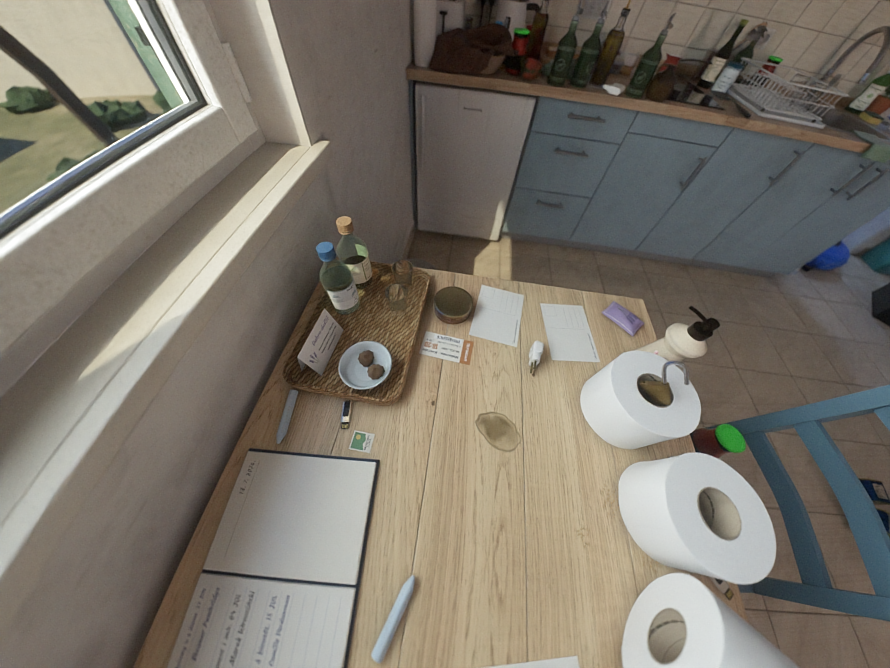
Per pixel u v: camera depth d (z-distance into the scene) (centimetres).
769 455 63.4
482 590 36.0
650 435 40.0
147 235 36.8
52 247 26.0
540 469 44.9
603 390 45.0
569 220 167.9
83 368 27.3
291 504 39.0
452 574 36.7
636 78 108.6
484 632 33.7
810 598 50.4
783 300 178.4
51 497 21.0
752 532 32.6
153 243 40.7
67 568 24.1
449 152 141.3
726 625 25.7
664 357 49.6
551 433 48.3
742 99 124.3
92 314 30.9
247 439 44.3
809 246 158.8
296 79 48.2
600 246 188.2
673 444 48.5
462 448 46.0
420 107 126.1
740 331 160.5
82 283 30.4
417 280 65.6
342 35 60.8
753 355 151.2
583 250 191.7
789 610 89.9
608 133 127.3
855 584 94.4
